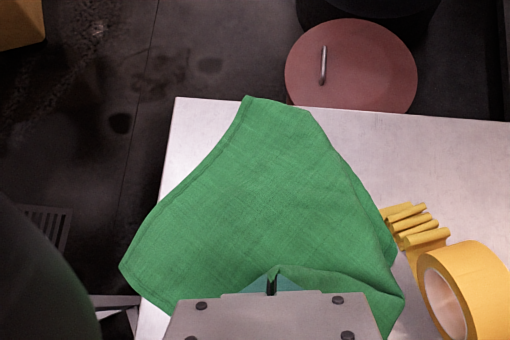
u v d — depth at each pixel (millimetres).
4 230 54
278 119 407
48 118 1416
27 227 62
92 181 1344
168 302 376
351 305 209
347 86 953
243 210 359
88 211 1317
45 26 1523
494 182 395
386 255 375
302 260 345
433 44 1428
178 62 1454
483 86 1375
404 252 381
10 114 1427
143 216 1304
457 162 402
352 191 376
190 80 1432
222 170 406
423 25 1313
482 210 388
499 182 395
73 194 1335
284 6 1499
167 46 1475
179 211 394
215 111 429
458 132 411
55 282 57
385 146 410
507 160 401
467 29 1438
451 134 411
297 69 982
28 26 1323
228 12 1503
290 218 352
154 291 379
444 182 397
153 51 1472
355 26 1008
